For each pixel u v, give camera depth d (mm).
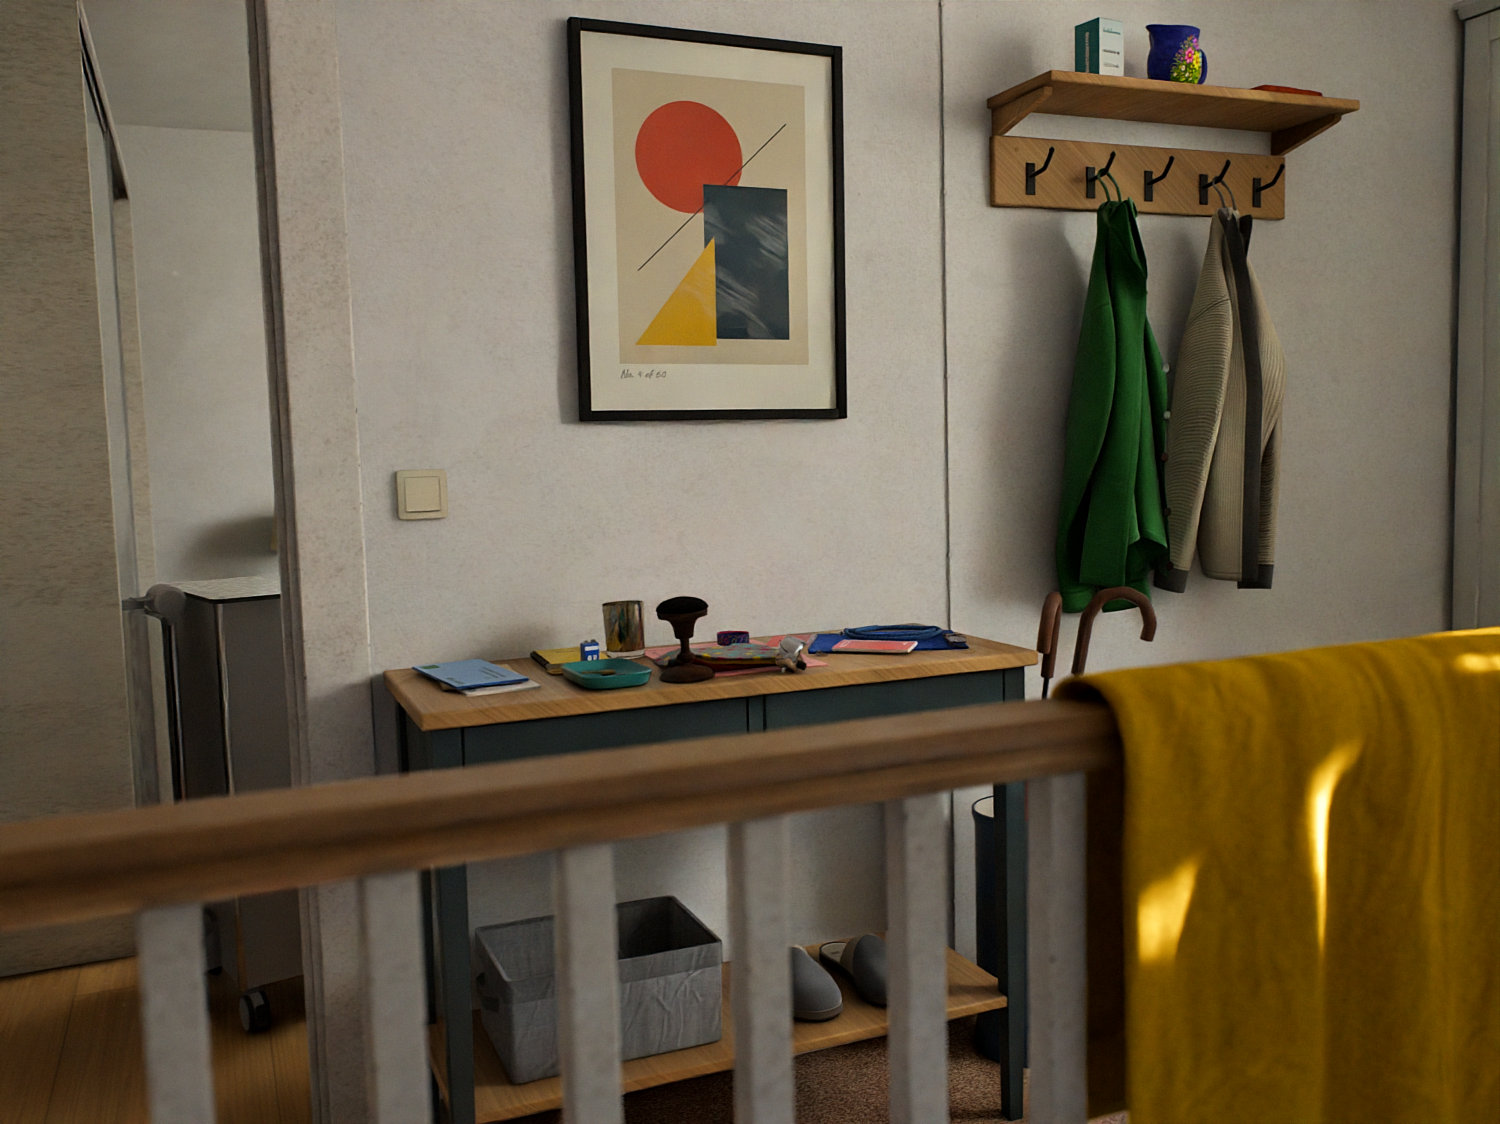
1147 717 896
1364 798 975
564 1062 803
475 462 2148
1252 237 2738
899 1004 884
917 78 2409
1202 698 919
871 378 2418
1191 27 2453
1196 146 2665
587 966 783
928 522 2487
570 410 2203
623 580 2261
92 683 2957
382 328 2076
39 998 2805
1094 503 2477
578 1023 784
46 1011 2738
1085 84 2314
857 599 2440
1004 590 2564
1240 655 2808
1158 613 2714
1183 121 2611
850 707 2008
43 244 2857
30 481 2880
